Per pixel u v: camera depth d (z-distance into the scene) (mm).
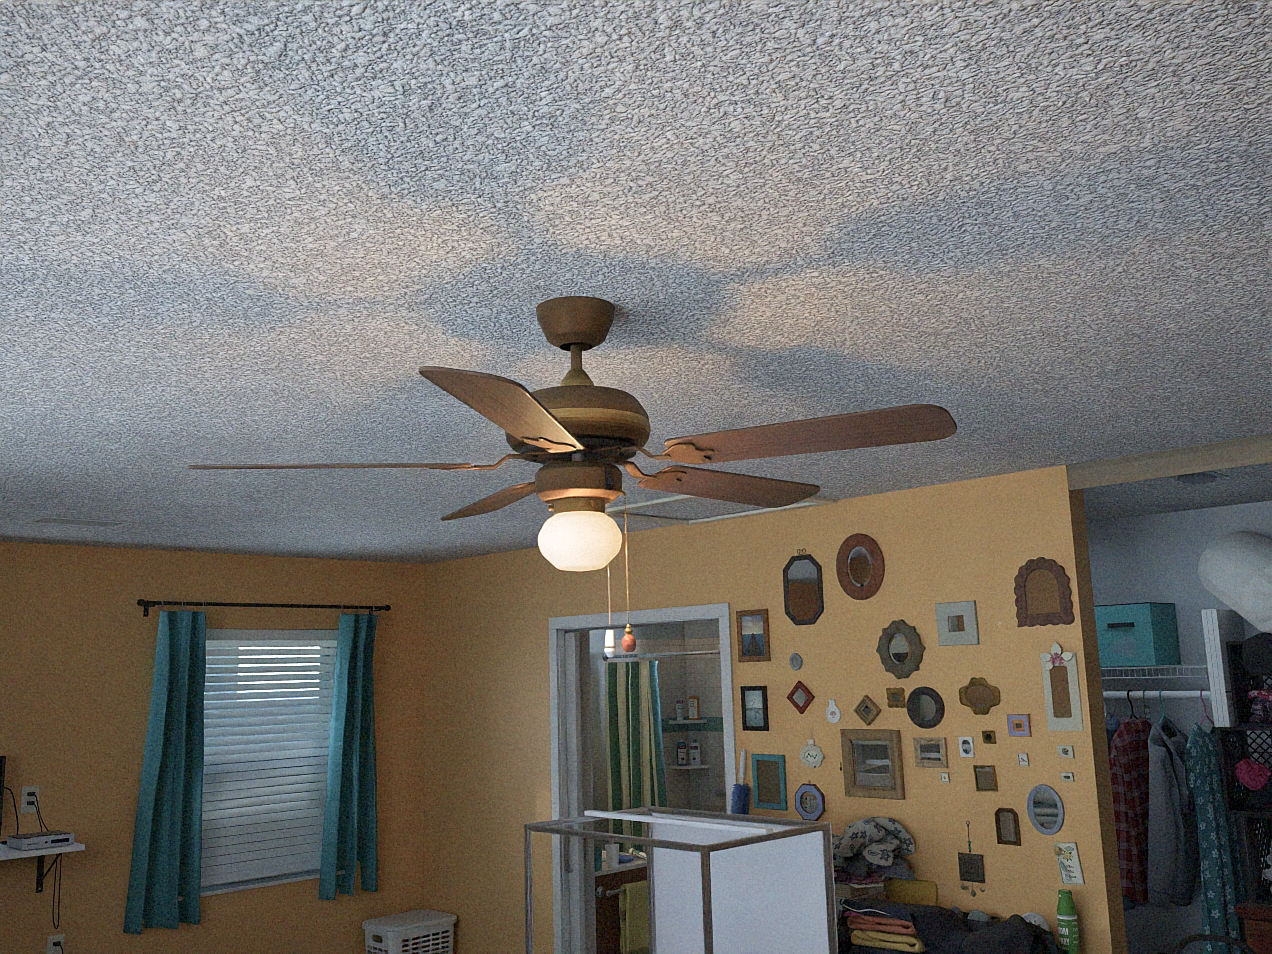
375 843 5952
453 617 6293
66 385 2464
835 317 2144
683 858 4110
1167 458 3600
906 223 1697
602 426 1893
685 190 1557
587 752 5657
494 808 5866
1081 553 3824
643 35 1175
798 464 3685
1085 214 1683
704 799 8635
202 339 2165
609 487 1936
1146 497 4683
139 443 3073
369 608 6148
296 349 2248
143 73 1220
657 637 8748
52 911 4888
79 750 5105
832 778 4388
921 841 4086
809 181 1540
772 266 1862
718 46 1200
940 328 2234
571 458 2034
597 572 5476
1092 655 3773
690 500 4423
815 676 4493
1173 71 1279
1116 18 1170
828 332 2239
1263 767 4411
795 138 1414
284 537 5154
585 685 5710
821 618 4500
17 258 1732
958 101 1333
